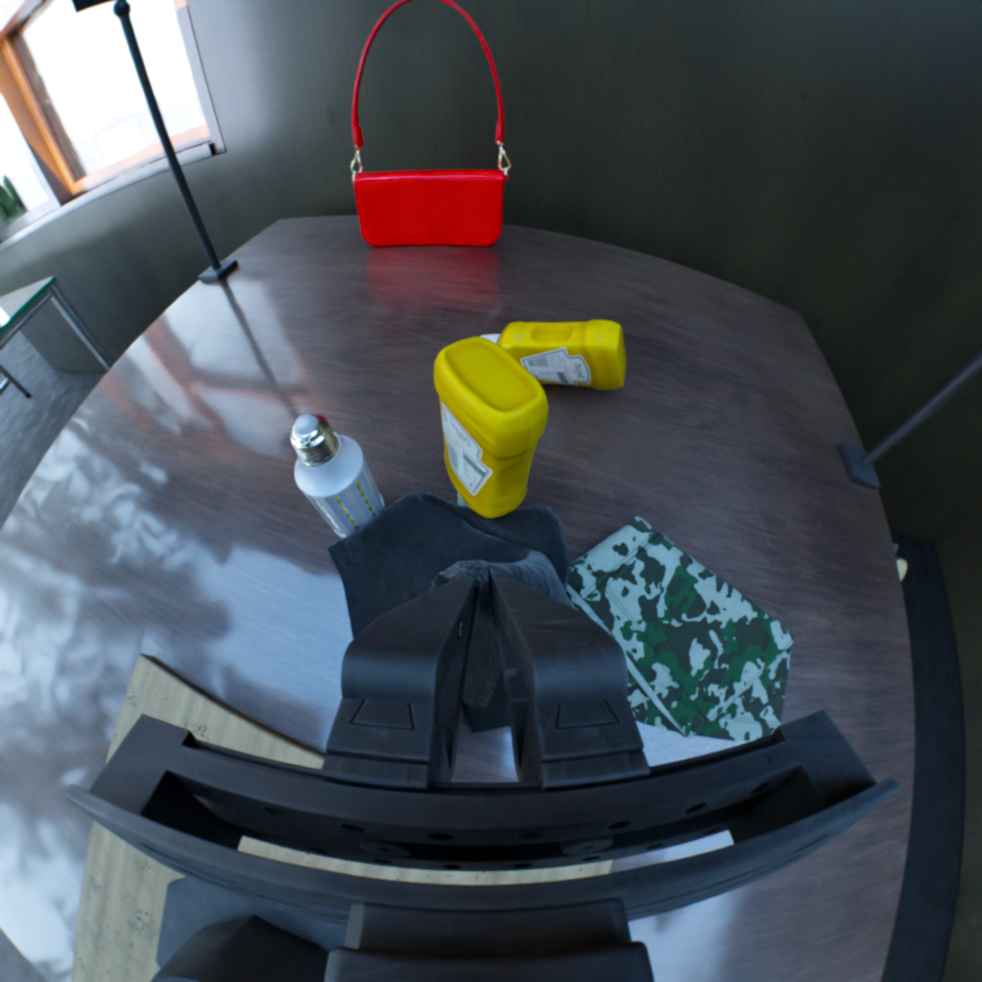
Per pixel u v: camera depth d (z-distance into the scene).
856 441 0.396
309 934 0.122
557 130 0.480
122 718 0.179
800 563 0.298
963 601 0.940
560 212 0.628
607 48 0.330
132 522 0.275
